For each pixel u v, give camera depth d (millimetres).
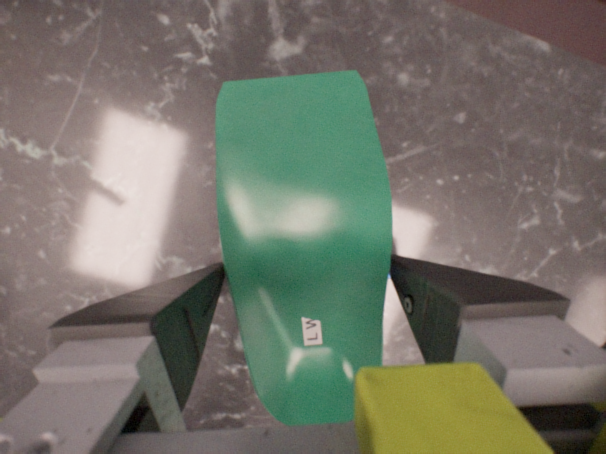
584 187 126
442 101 120
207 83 117
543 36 119
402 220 126
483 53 117
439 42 117
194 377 80
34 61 114
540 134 122
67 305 128
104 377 55
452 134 122
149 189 122
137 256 126
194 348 83
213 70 116
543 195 126
